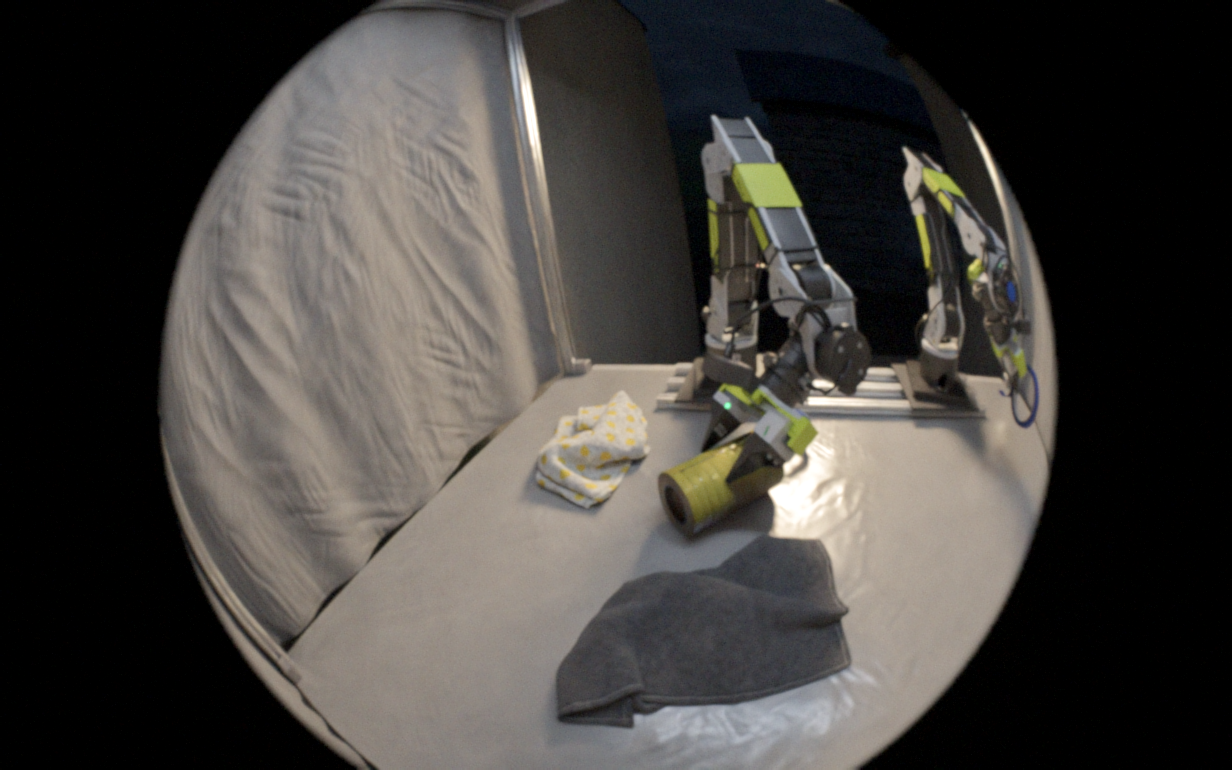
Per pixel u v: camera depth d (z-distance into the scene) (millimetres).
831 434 576
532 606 396
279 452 350
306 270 381
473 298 703
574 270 1324
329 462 438
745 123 456
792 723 203
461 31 491
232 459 278
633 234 1824
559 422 741
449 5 392
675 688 271
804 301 369
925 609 243
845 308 391
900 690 166
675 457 611
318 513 399
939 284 477
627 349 1771
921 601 256
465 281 684
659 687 277
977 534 278
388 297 525
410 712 246
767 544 375
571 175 1270
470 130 616
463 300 688
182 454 173
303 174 328
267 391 333
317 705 192
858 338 359
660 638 322
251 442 312
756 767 167
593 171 1423
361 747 158
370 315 488
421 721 238
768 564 359
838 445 547
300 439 385
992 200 988
